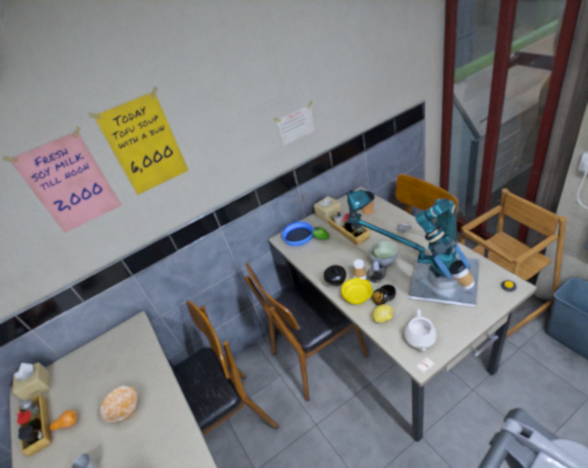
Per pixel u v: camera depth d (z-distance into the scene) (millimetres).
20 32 1292
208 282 2228
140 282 1985
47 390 1792
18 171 1473
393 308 1772
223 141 1882
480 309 1678
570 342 2198
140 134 1656
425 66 2368
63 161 1542
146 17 1469
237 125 1883
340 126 2229
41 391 1779
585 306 2212
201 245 2084
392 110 2390
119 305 1980
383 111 2354
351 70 2090
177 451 1468
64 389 1782
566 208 2052
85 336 1955
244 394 1948
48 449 1572
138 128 1640
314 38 1886
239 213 2122
